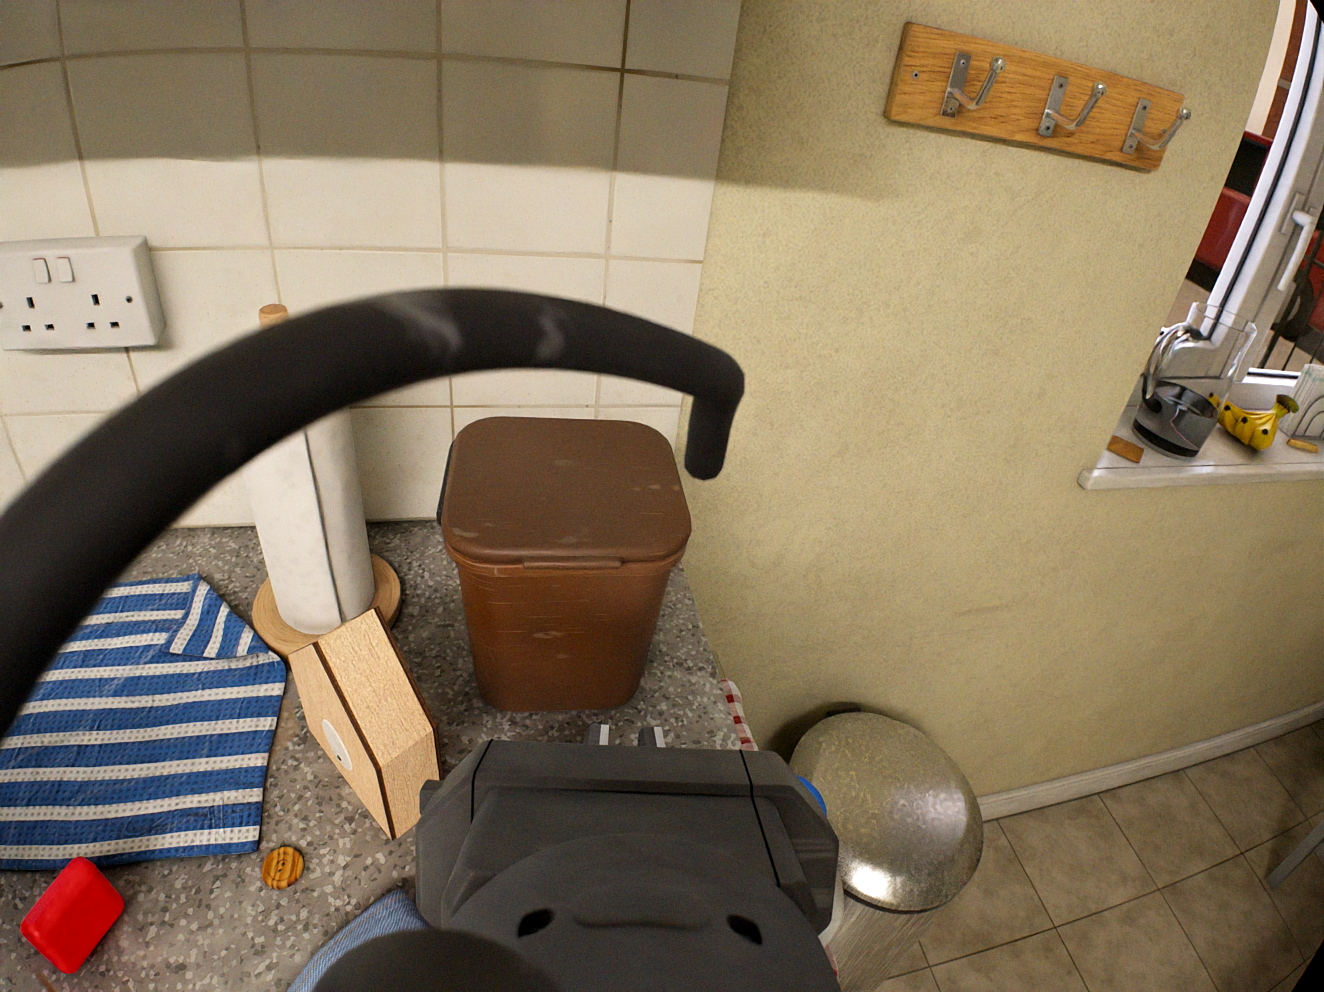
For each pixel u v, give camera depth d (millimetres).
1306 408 1140
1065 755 1496
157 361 613
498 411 718
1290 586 1336
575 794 182
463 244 617
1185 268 804
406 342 52
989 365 826
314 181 561
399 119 550
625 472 557
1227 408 1081
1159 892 1434
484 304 59
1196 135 703
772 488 864
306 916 442
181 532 711
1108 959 1311
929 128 649
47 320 537
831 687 1132
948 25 597
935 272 739
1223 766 1729
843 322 751
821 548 943
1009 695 1278
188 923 423
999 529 999
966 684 1219
